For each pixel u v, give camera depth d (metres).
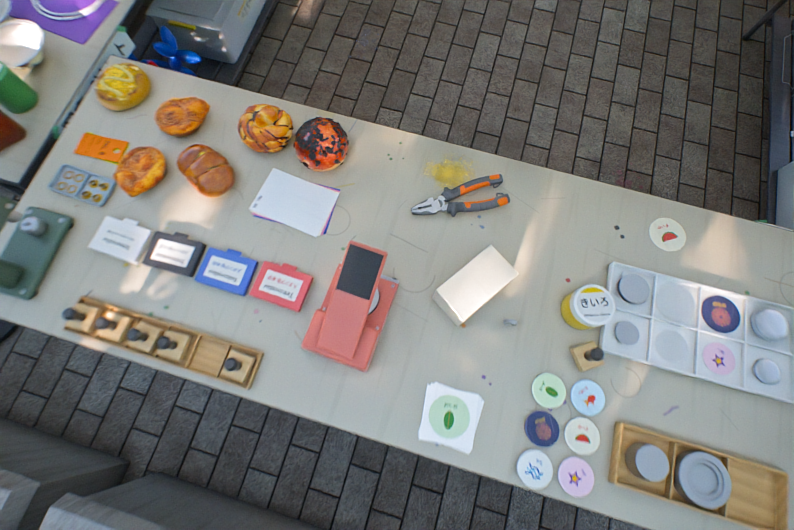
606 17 1.906
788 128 1.589
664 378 0.751
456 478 1.332
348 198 0.857
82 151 0.885
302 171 0.875
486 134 1.720
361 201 0.855
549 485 0.698
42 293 0.795
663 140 1.711
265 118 0.837
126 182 0.807
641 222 0.843
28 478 0.967
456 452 0.713
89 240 0.827
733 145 1.705
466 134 1.717
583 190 0.864
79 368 1.431
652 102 1.767
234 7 1.562
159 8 1.535
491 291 0.732
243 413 1.388
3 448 1.131
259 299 0.792
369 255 0.658
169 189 0.862
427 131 1.720
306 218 0.840
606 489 0.697
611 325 0.777
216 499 1.248
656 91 1.785
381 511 1.306
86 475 1.146
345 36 1.870
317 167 0.844
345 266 0.664
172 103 0.882
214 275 0.790
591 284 0.742
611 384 0.748
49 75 0.947
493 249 0.755
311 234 0.830
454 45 1.855
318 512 1.302
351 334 0.675
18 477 0.960
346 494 1.317
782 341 0.769
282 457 1.349
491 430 0.724
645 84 1.795
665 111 1.754
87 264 0.812
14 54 0.951
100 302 0.775
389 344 0.768
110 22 0.994
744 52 1.849
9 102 0.881
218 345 0.763
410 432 0.723
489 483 1.328
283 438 1.366
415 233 0.834
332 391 0.743
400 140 0.899
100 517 0.910
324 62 1.824
